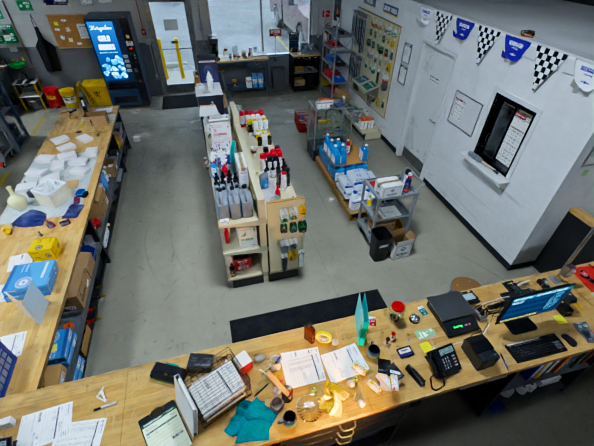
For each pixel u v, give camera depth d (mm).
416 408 3222
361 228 5006
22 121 7545
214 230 5018
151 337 3718
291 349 2604
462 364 2542
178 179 5989
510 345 2641
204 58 5221
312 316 3939
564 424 3150
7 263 3413
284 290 4221
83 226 3837
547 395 3339
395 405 2324
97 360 3518
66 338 3136
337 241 4889
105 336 3720
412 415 3175
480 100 4522
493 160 4511
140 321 3864
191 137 7156
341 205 5453
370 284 4315
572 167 3529
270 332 3777
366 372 2482
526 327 2769
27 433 2158
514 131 4145
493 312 2883
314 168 6338
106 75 7593
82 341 3508
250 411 2234
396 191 4225
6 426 2162
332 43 8154
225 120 4448
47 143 5217
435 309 2786
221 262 4549
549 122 3671
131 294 4139
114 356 3552
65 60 7870
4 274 3308
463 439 3038
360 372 2441
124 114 7926
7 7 7073
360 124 7182
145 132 7282
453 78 4935
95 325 3818
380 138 7272
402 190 4396
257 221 3652
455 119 5007
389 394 2370
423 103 5799
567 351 2639
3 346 2552
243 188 3562
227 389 2202
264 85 8941
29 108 8056
